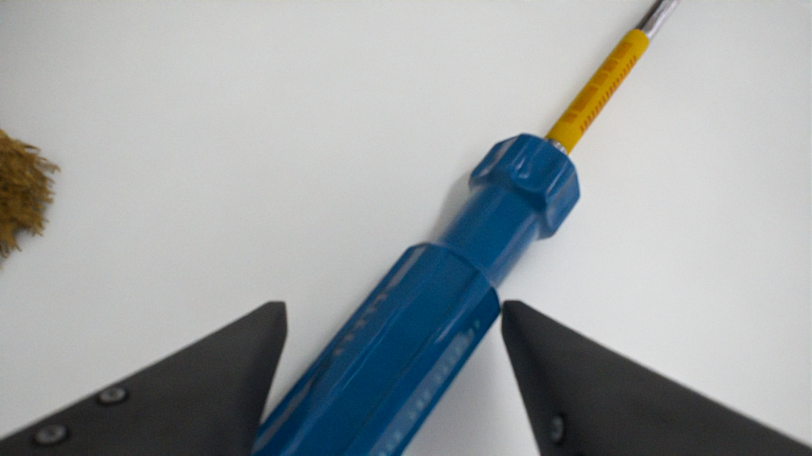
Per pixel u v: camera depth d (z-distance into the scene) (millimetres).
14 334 133
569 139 150
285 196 152
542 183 135
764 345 148
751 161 170
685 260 155
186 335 136
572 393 89
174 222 147
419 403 118
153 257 143
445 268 124
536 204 135
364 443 108
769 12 195
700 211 162
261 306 127
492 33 181
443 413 134
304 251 147
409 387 114
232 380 94
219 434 82
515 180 135
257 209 150
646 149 168
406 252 134
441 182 158
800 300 154
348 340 120
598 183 162
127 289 139
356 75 170
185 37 170
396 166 159
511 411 135
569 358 101
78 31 167
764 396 142
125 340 134
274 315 122
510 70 176
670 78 180
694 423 80
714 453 73
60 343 133
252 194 152
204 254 144
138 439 76
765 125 176
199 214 148
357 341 116
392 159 160
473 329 126
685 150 170
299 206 152
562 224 156
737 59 186
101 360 132
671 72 181
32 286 137
